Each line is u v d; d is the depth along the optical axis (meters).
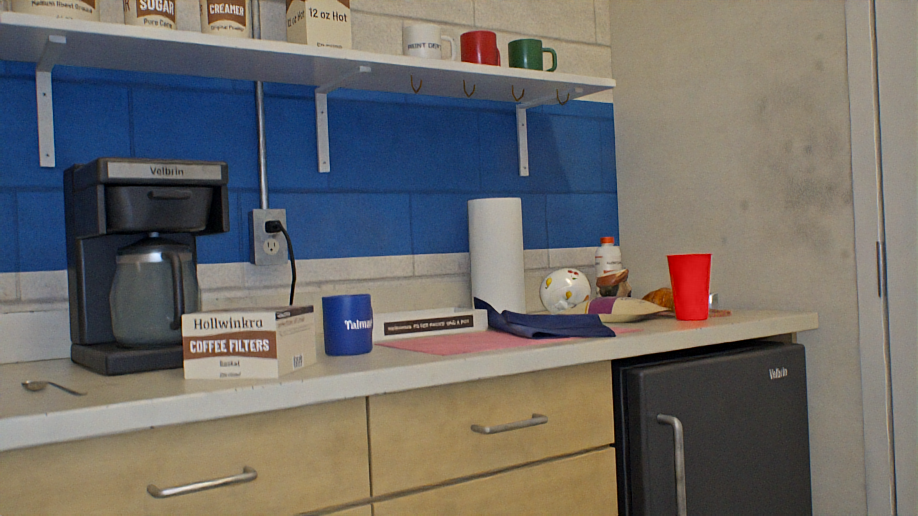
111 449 0.954
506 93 1.872
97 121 1.496
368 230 1.799
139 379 1.125
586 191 2.158
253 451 1.048
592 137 2.174
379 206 1.815
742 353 1.543
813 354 1.731
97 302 1.315
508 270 1.798
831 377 1.698
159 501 0.983
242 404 1.009
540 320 1.547
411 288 1.830
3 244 1.408
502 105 2.010
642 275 2.149
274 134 1.684
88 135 1.487
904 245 1.558
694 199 1.989
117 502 0.956
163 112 1.562
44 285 1.442
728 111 1.893
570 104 2.133
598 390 1.380
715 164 1.931
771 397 1.576
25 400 0.985
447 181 1.916
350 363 1.196
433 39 1.680
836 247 1.677
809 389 1.743
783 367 1.599
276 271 1.679
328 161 1.736
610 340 1.356
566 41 2.131
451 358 1.201
